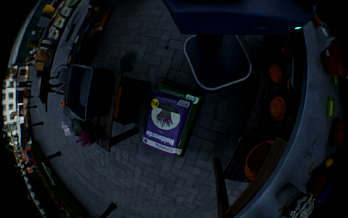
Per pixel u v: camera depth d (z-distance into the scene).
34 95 3.030
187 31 0.186
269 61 0.682
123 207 1.557
